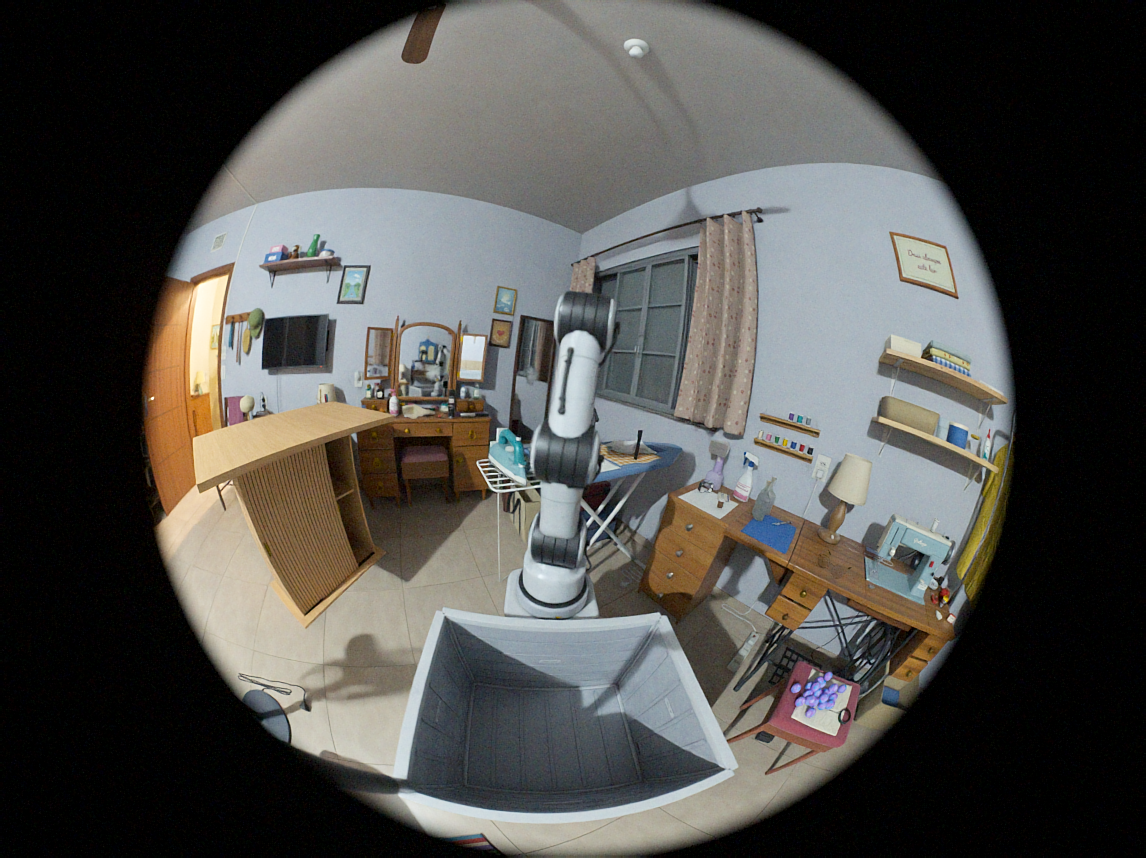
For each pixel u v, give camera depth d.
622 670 0.561
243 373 0.799
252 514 0.356
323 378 1.395
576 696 0.531
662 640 0.450
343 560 0.861
